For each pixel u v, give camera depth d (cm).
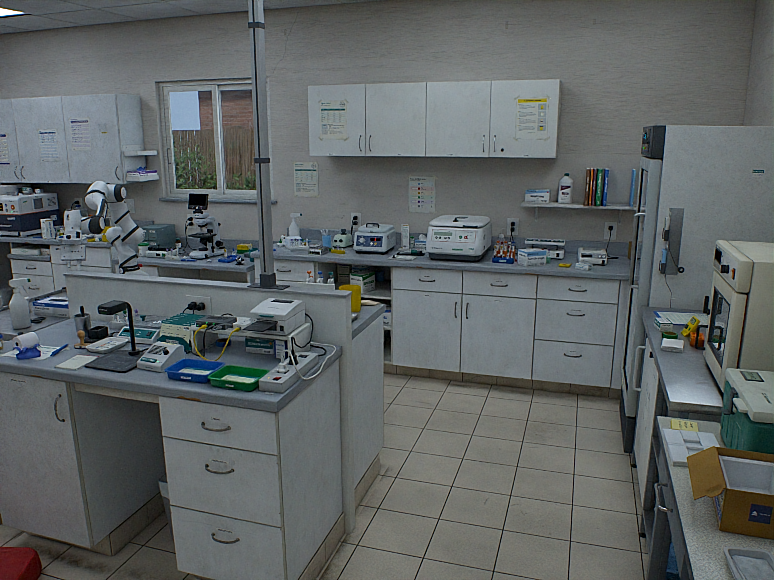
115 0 445.7
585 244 457.9
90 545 254.3
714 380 222.3
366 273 468.1
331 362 251.4
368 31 471.0
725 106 411.4
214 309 277.3
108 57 543.6
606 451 356.7
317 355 240.0
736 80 405.8
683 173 305.1
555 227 463.6
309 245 500.7
